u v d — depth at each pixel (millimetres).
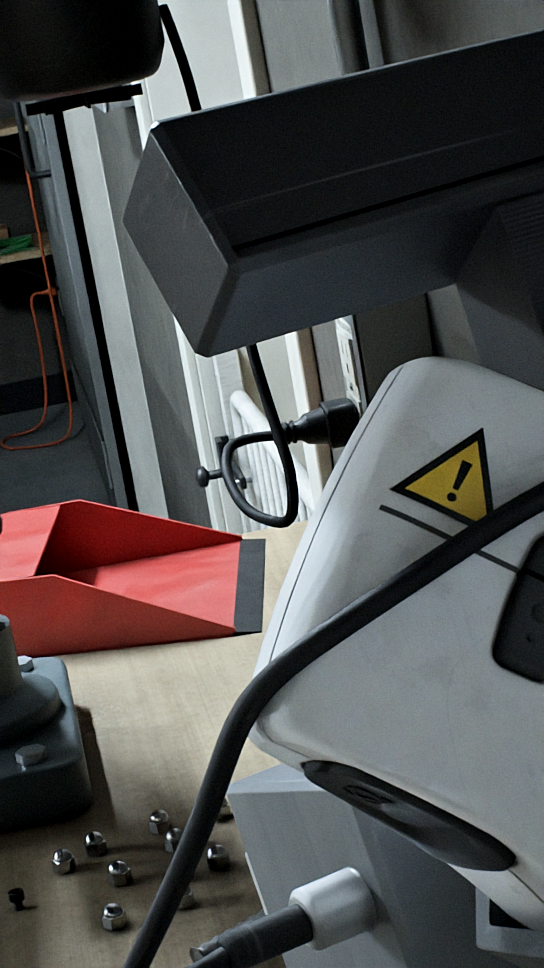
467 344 1098
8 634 1231
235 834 1111
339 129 316
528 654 285
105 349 4955
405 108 321
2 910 1070
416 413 297
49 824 1168
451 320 1125
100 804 1183
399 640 285
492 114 324
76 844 1135
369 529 290
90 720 1316
